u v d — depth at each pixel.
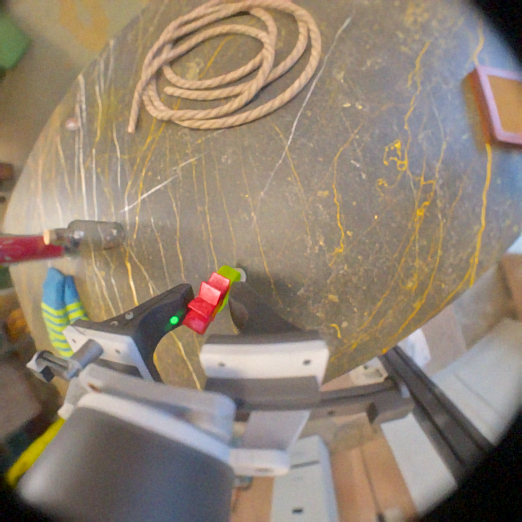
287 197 0.184
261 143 0.189
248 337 0.061
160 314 0.107
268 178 0.188
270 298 0.191
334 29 0.157
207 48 0.202
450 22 0.111
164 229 0.221
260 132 0.188
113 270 0.248
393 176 0.154
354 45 0.153
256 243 0.193
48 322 0.252
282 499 0.541
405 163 0.149
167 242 0.221
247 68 0.179
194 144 0.209
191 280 0.214
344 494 0.552
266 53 0.161
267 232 0.190
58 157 0.292
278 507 0.508
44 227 0.309
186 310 0.121
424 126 0.140
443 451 0.109
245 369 0.056
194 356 0.217
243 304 0.099
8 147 0.507
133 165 0.234
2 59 0.231
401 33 0.134
